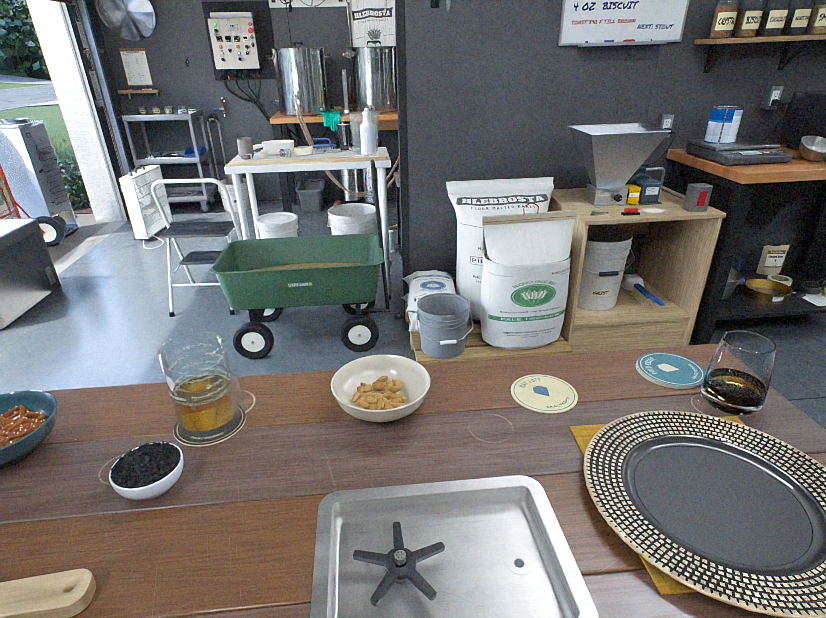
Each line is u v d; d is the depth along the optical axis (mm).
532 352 2443
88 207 5387
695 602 500
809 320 2906
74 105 4457
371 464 672
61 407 798
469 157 2649
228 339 2866
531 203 2483
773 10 2358
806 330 2808
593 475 622
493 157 2660
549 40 2438
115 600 515
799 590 491
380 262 2507
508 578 554
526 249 2259
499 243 2264
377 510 629
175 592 521
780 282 2833
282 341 2832
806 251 2975
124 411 785
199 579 533
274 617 495
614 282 2572
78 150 4620
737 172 2238
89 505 624
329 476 655
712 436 684
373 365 811
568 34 2422
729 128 2403
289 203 4860
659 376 824
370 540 600
